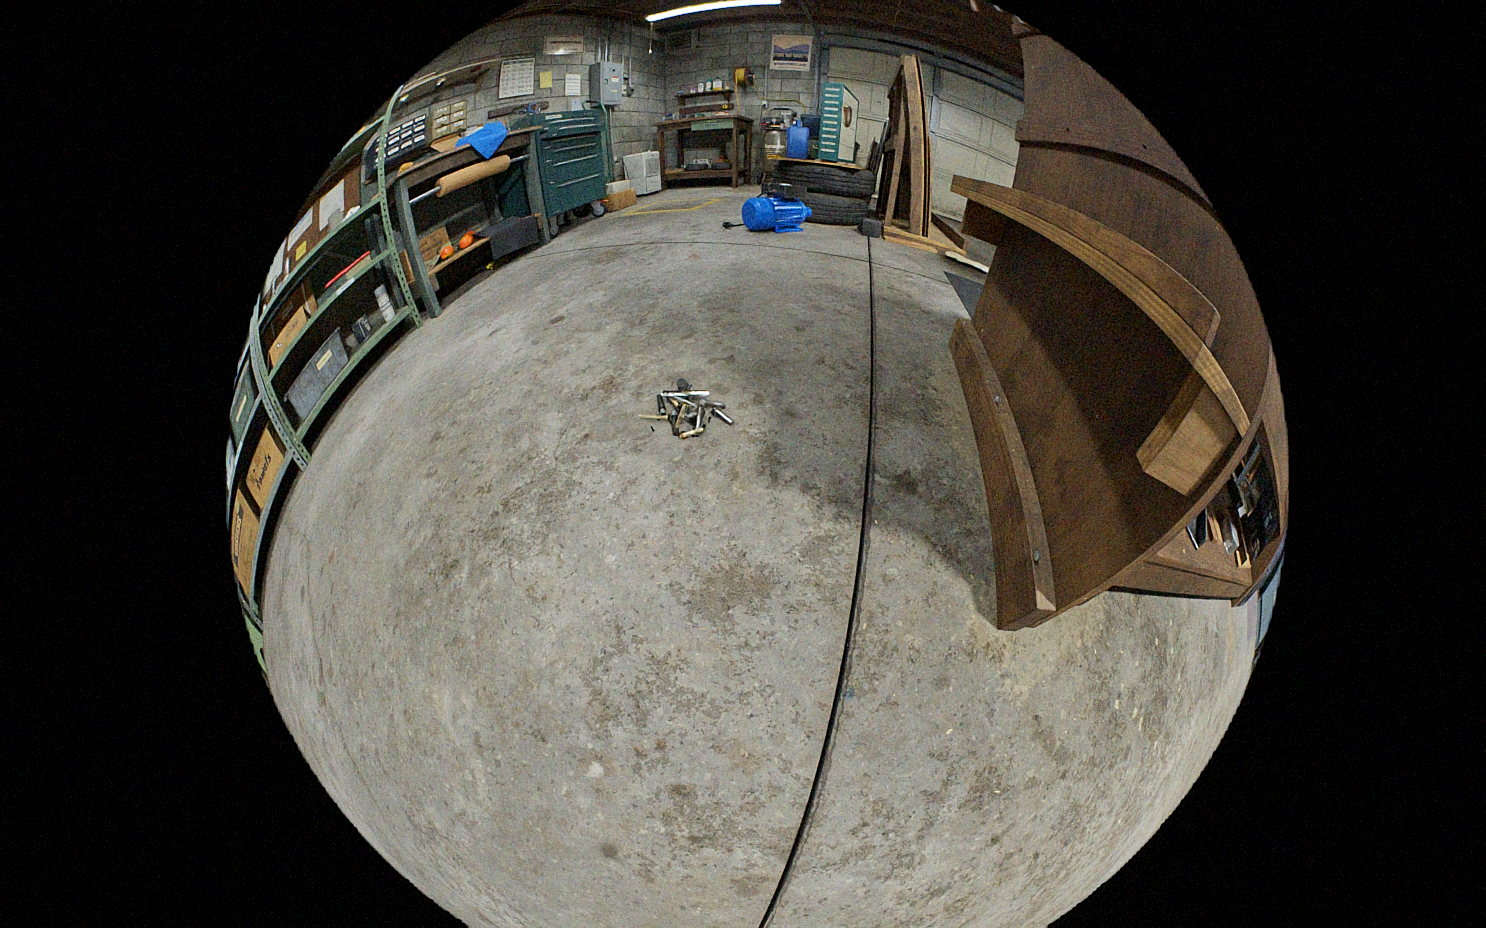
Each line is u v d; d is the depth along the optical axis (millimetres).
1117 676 283
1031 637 357
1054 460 367
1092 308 268
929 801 243
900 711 319
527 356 732
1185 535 255
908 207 1748
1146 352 178
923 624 383
